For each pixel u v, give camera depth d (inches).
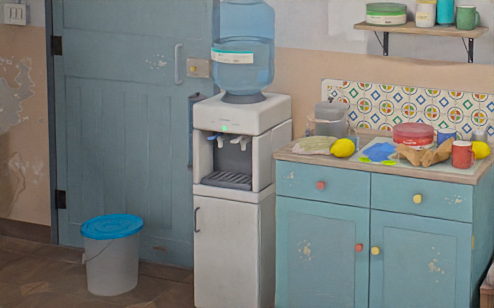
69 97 174.49
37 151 177.79
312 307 139.64
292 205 138.92
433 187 130.78
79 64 172.28
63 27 172.80
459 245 130.45
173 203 169.18
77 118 174.12
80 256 173.71
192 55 163.64
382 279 135.20
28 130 177.95
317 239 138.00
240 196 144.03
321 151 138.21
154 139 168.99
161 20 165.52
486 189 136.95
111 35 169.07
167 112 167.06
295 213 138.78
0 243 179.34
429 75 148.60
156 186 170.04
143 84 168.43
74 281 162.76
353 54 152.74
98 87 171.93
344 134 147.38
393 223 133.56
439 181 130.42
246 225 144.27
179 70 164.92
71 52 172.59
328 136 145.81
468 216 129.48
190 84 164.47
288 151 139.70
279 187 139.33
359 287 136.65
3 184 181.62
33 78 176.09
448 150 133.39
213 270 147.34
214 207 145.91
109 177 173.45
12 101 178.40
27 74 176.40
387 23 142.43
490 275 128.53
